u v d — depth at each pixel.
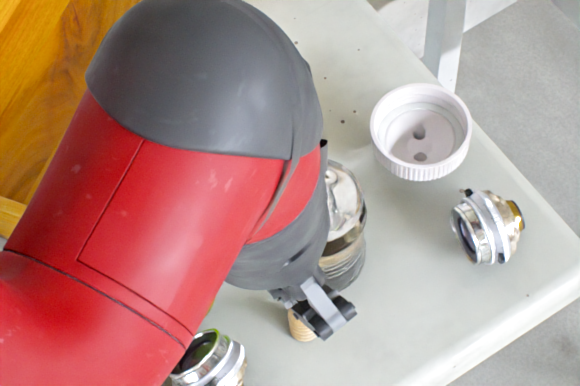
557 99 1.909
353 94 1.044
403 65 1.055
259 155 0.554
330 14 1.081
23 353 0.492
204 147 0.541
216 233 0.552
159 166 0.541
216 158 0.546
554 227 0.981
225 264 0.565
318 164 0.647
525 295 0.956
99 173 0.542
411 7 1.836
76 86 1.047
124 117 0.543
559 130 1.885
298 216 0.654
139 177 0.539
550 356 1.725
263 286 0.739
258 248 0.661
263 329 0.953
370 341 0.945
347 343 0.945
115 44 0.560
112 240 0.533
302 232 0.679
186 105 0.540
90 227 0.535
